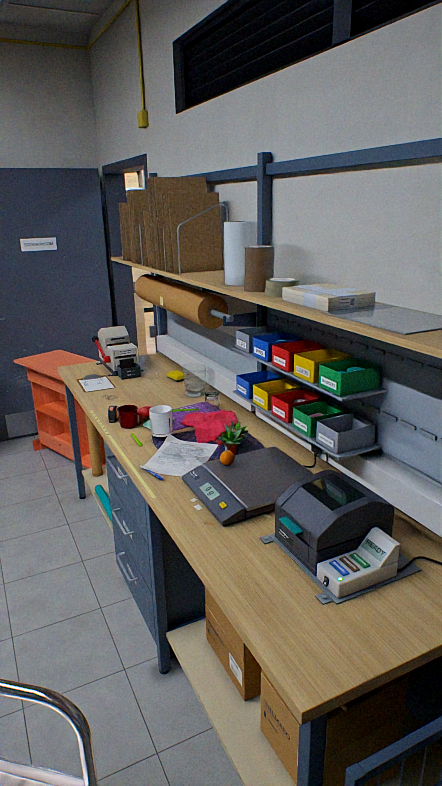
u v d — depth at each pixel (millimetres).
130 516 2188
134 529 2160
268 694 1601
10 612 2520
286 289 1596
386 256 1566
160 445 2112
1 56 3693
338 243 1751
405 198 1465
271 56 2008
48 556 2919
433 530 1471
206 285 1992
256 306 2312
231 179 2323
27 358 3961
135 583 2323
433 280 1425
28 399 4356
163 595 2042
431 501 1460
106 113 3792
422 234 1433
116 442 2155
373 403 1691
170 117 2799
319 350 1803
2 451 4201
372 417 1707
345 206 1690
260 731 1699
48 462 4001
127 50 3204
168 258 2348
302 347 1941
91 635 2373
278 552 1453
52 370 3653
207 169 2514
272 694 1574
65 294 4237
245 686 1782
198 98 2650
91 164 4151
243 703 1796
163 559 2041
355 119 1586
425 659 1129
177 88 2700
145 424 2285
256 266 1749
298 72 1788
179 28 2531
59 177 3966
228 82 2350
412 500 1527
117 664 2220
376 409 1671
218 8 2191
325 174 1751
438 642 1145
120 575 2756
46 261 4101
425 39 1322
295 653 1126
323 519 1342
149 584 2083
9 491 3602
